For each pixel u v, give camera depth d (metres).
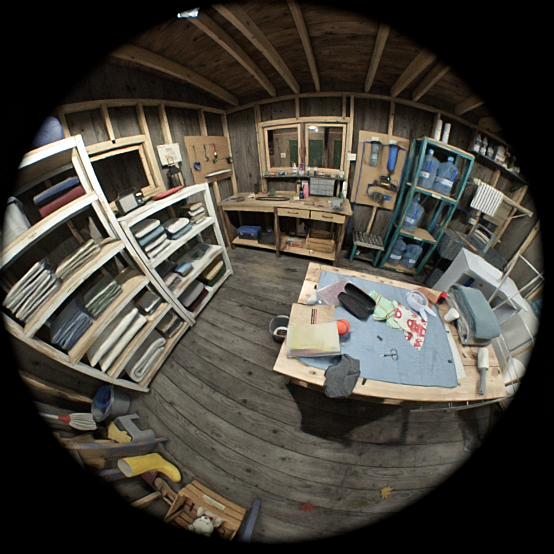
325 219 1.609
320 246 2.048
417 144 0.940
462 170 0.802
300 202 1.697
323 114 1.247
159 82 0.607
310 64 0.612
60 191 0.276
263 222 2.795
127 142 0.681
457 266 0.892
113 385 0.840
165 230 1.132
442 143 0.646
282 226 2.698
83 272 0.477
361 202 1.790
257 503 0.305
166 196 0.969
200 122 1.281
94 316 0.618
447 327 0.411
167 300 1.135
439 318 0.457
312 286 0.711
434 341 0.389
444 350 0.346
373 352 0.431
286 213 1.754
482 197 0.627
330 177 1.688
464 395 0.191
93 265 0.532
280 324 1.427
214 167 1.735
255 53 0.556
